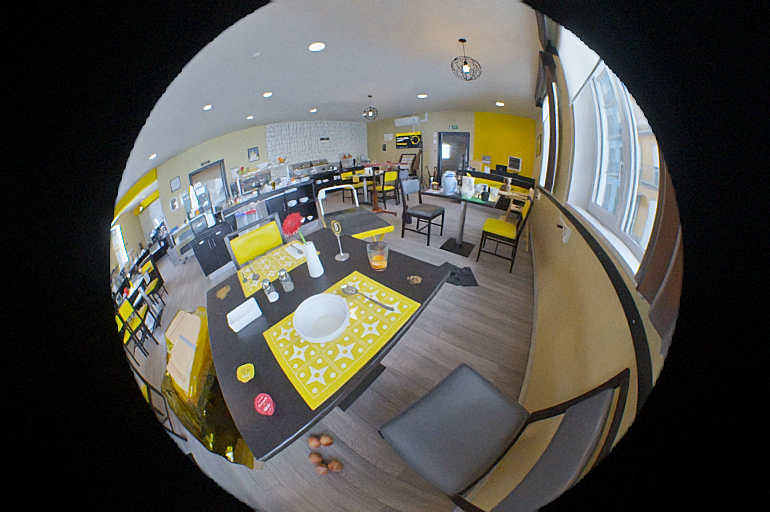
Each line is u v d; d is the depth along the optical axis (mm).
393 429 387
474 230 2793
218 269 1805
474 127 4012
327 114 3957
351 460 471
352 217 1495
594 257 494
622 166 255
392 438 360
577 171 794
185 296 1313
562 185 1124
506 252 2169
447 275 604
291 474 288
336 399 265
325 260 698
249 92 1180
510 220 3323
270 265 666
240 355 303
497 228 1708
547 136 1828
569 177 919
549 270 1219
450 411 425
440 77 1944
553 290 990
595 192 696
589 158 647
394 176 3654
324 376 302
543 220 1857
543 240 1684
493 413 385
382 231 1270
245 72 641
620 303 228
